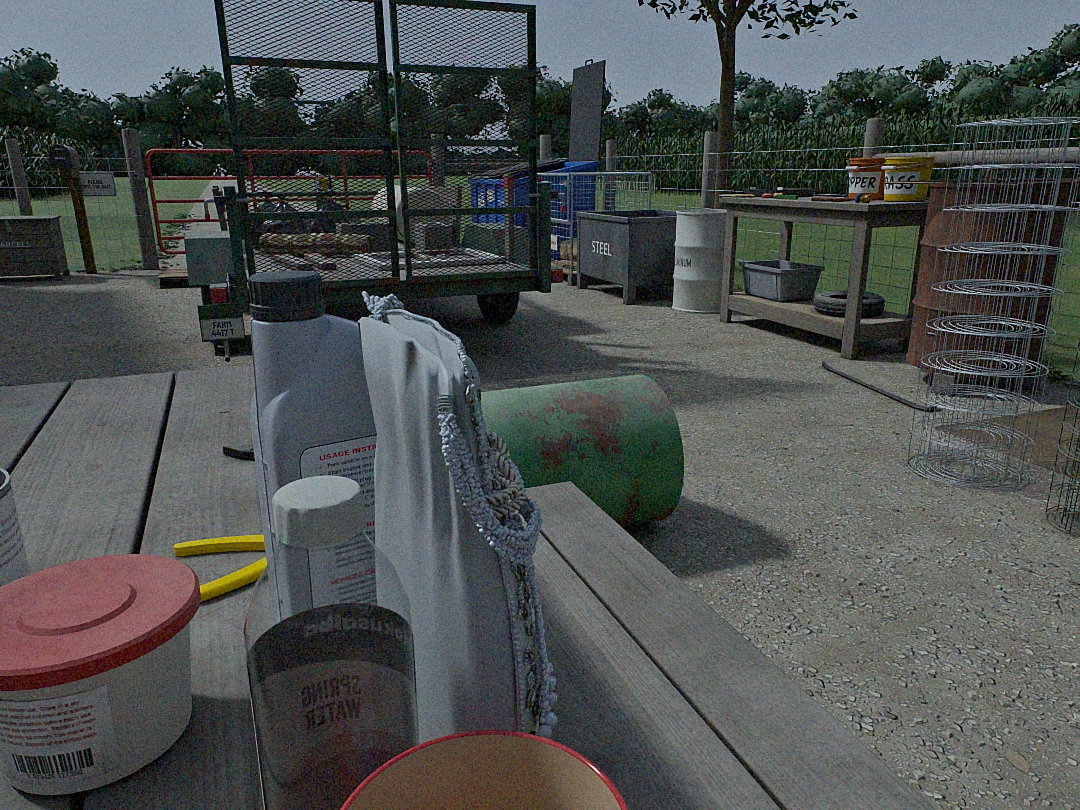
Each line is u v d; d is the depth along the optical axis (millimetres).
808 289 5236
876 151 4979
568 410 2182
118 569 484
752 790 835
